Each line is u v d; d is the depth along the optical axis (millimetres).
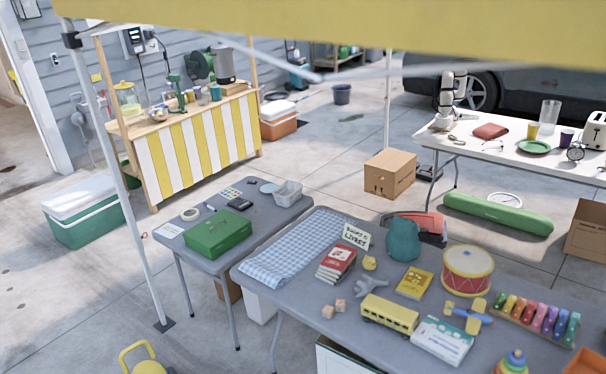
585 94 4443
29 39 4290
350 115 5871
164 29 5365
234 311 2912
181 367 2554
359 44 964
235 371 2503
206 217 2616
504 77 4879
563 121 5173
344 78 1072
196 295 3073
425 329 1686
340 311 1851
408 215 2860
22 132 6240
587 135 2915
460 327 1737
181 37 5577
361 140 5144
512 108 4998
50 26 4405
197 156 4237
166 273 3305
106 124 3989
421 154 4711
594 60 697
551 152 2958
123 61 5082
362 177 4370
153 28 5248
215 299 3024
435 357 1625
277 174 4561
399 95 6420
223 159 4512
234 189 2886
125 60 5098
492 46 790
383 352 1662
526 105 4873
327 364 2313
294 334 2705
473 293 1856
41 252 3659
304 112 6103
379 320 1736
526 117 5361
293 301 1931
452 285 1884
